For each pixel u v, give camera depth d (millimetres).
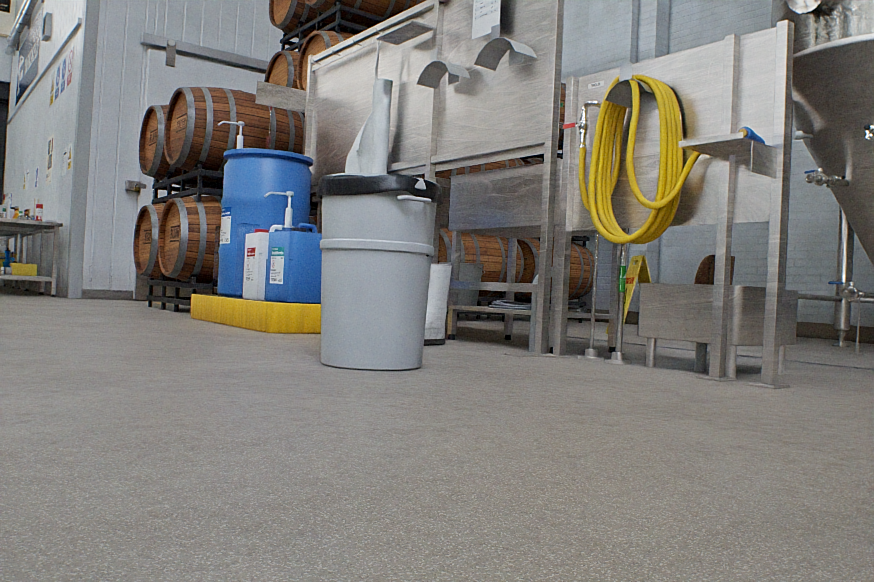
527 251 7437
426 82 3878
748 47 2562
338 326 2337
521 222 3563
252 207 4493
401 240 2318
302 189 4655
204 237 5173
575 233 3789
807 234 6968
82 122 7287
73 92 7597
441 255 6702
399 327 2336
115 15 7439
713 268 2898
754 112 2536
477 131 3729
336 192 2322
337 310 2338
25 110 10886
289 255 3876
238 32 8244
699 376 2584
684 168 2682
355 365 2315
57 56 8605
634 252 8325
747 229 7479
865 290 6281
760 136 2515
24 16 10650
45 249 7923
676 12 8270
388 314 2316
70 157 7511
